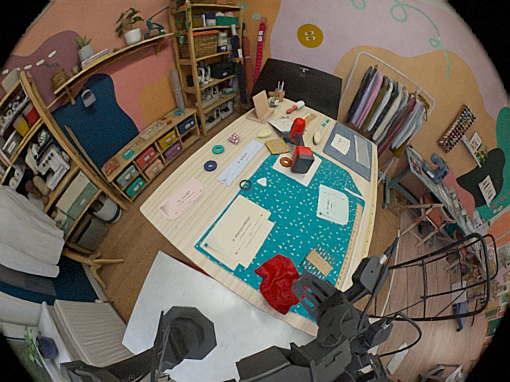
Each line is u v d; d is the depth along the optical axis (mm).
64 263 721
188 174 637
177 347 265
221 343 378
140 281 1143
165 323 386
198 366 321
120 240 1315
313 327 369
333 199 604
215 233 516
